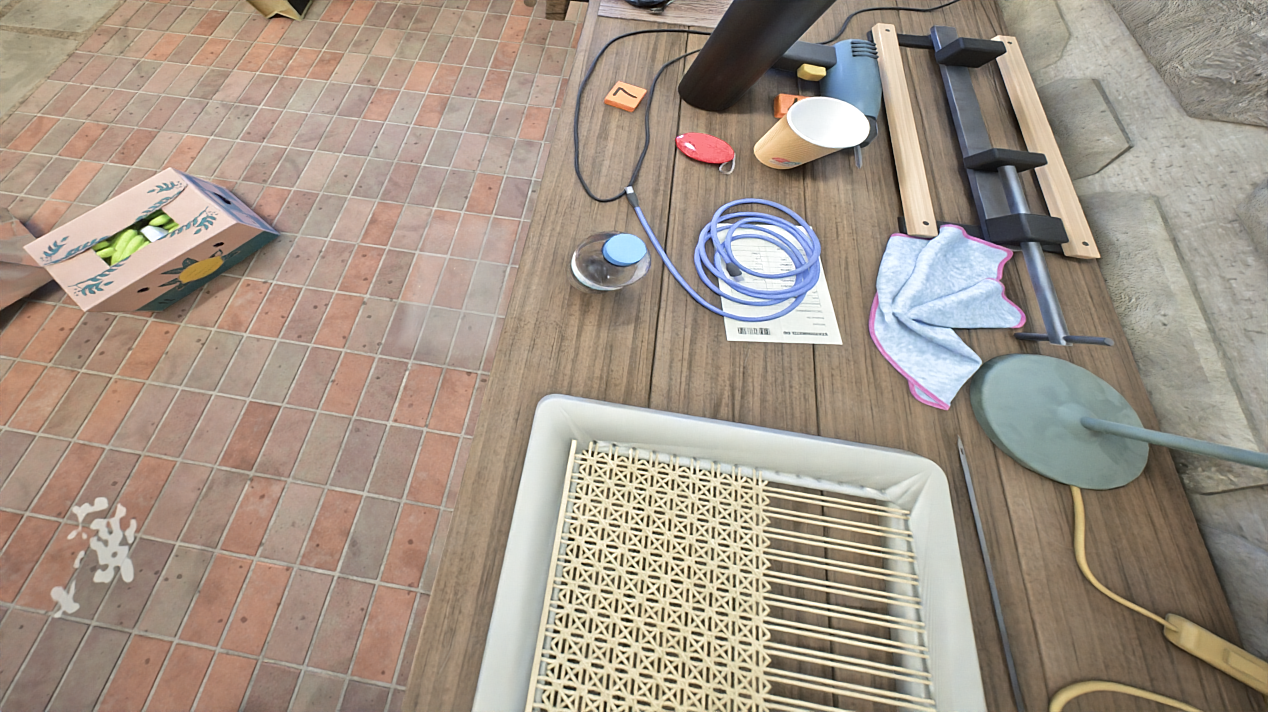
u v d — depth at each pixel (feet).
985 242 1.429
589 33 1.956
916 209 1.479
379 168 4.829
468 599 1.054
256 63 5.555
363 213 4.572
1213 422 1.177
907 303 1.315
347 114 5.178
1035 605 1.053
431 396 3.756
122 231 3.766
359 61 5.572
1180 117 1.415
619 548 1.044
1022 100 1.703
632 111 1.750
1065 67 1.795
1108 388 1.233
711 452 1.140
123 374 3.834
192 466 3.513
